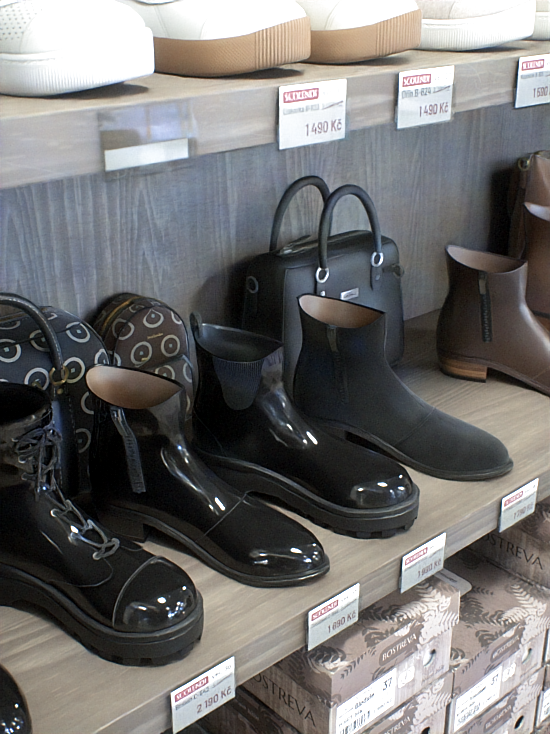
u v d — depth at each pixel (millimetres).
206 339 1044
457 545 1023
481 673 1141
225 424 1025
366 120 741
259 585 903
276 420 1005
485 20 854
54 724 746
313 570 901
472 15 856
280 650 867
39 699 771
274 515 937
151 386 973
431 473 1092
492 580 1250
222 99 643
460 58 825
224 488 940
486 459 1074
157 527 955
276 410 1003
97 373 962
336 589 902
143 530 965
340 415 1139
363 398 1121
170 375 1135
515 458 1131
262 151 1244
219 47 687
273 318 1208
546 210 1409
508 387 1313
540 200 1539
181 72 712
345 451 999
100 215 1109
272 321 1210
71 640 836
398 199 1452
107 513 973
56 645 830
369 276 1279
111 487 959
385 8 757
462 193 1554
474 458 1075
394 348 1353
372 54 765
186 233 1201
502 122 1570
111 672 799
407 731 1062
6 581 863
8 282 1055
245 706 1069
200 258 1228
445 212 1539
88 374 949
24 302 920
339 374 1121
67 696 774
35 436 809
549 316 1403
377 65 778
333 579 916
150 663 809
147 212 1152
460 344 1318
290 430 1003
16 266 1056
